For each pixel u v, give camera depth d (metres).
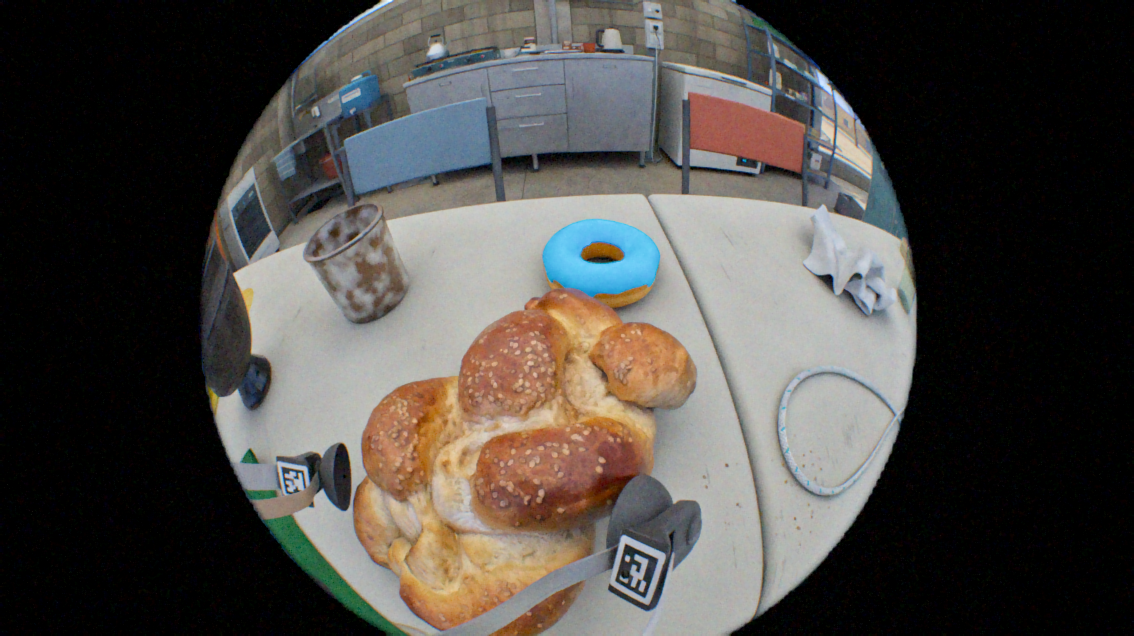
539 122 1.884
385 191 2.322
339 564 0.111
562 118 1.866
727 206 0.350
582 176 2.099
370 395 0.203
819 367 0.184
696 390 0.193
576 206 0.355
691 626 0.087
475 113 0.608
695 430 0.175
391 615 0.091
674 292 0.253
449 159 0.664
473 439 0.127
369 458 0.111
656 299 0.249
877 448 0.117
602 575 0.123
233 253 1.386
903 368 0.155
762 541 0.122
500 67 1.557
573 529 0.113
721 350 0.216
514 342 0.138
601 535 0.139
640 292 0.232
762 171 2.195
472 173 2.306
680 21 1.629
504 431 0.124
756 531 0.124
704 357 0.209
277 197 2.077
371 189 0.674
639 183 1.994
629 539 0.070
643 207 0.348
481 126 0.629
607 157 2.349
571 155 2.411
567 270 0.228
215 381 0.109
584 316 0.172
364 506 0.113
